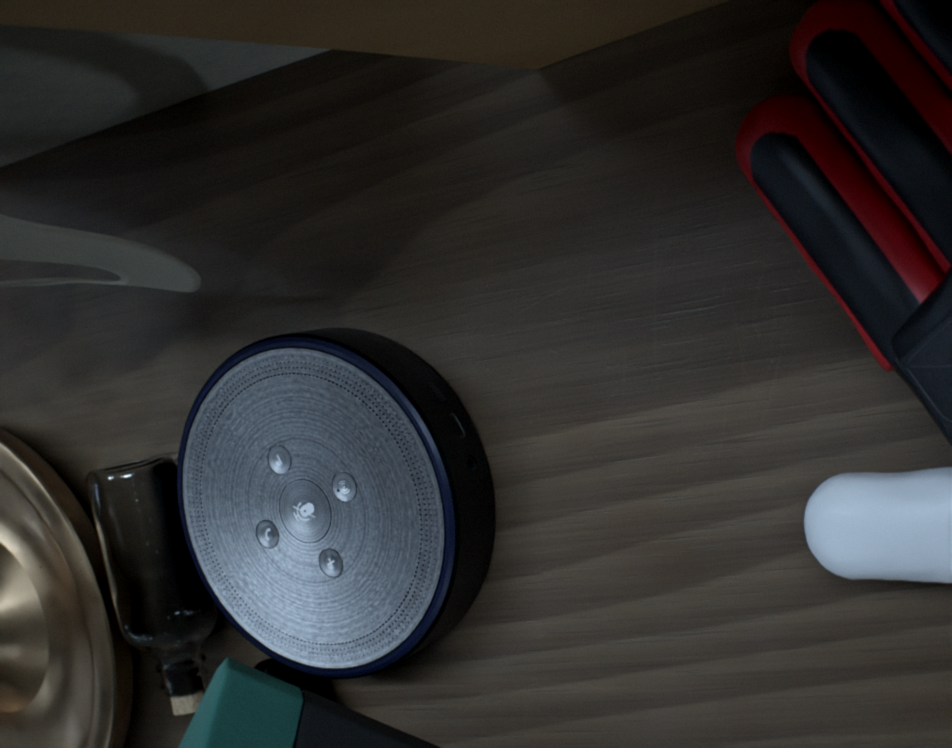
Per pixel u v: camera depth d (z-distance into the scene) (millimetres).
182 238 548
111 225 566
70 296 584
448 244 488
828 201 390
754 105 426
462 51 408
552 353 473
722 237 438
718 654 458
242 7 306
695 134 437
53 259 425
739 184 432
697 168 438
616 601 475
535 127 464
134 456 578
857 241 387
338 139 504
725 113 431
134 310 566
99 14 283
